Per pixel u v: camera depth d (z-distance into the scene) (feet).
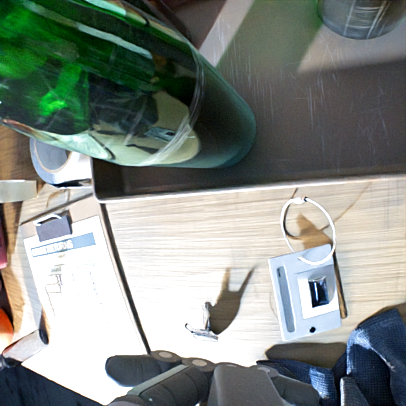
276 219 0.696
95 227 0.956
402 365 0.527
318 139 0.614
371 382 0.584
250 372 0.179
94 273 0.992
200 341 0.840
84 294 1.040
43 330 1.288
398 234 0.568
